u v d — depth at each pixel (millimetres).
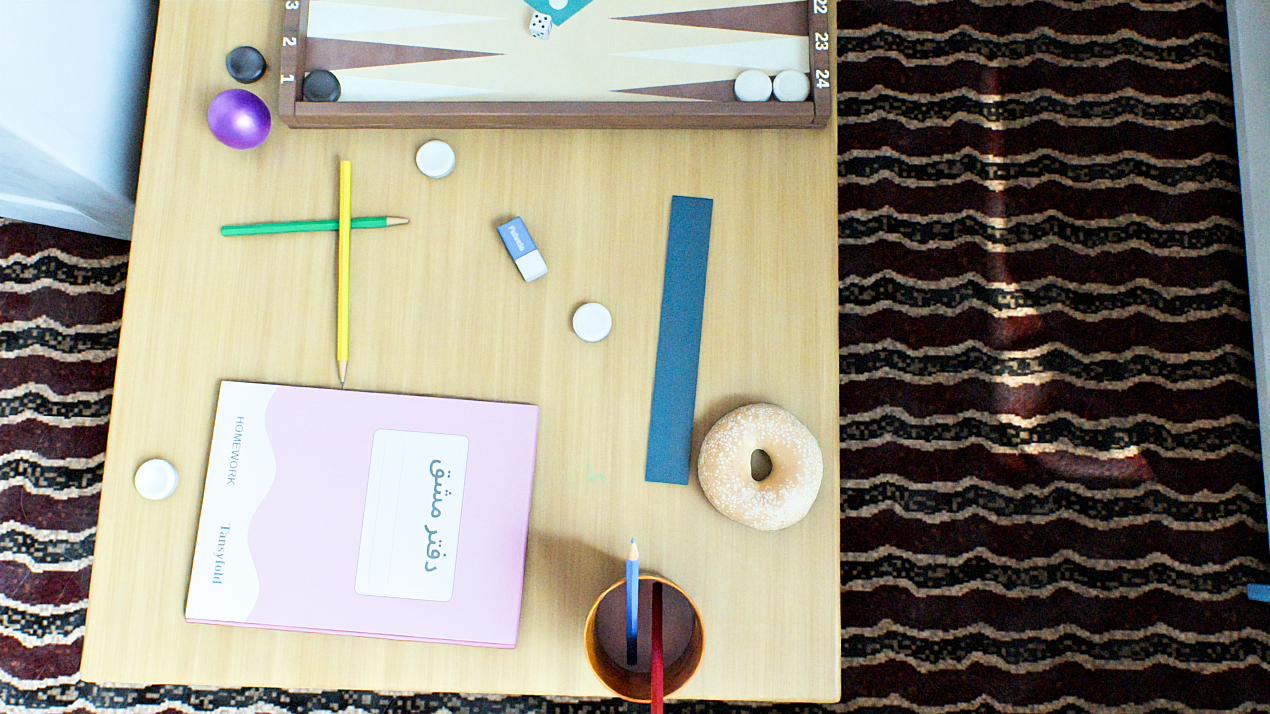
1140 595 952
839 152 1029
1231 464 973
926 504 967
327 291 696
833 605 659
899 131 1033
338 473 665
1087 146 1030
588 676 651
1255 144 970
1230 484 970
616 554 665
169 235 704
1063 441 977
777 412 657
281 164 712
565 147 714
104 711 936
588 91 713
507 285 697
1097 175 1024
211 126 683
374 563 655
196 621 649
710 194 708
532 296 695
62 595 954
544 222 705
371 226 699
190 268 699
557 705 936
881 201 1020
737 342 689
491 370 686
